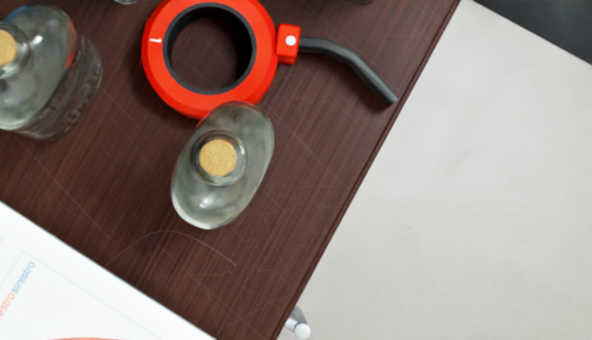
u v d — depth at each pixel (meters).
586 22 1.644
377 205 1.629
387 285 1.623
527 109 1.640
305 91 0.731
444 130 1.636
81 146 0.726
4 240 0.714
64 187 0.725
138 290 0.719
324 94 0.731
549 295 1.627
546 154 1.637
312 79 0.731
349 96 0.731
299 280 0.724
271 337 0.723
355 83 0.732
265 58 0.697
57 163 0.725
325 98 0.731
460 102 1.639
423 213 1.629
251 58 0.697
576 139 1.639
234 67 0.731
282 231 0.726
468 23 1.645
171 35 0.707
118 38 0.730
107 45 0.730
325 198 0.727
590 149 1.639
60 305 0.713
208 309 0.722
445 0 0.736
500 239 1.629
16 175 0.724
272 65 0.699
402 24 0.734
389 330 1.620
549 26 1.643
